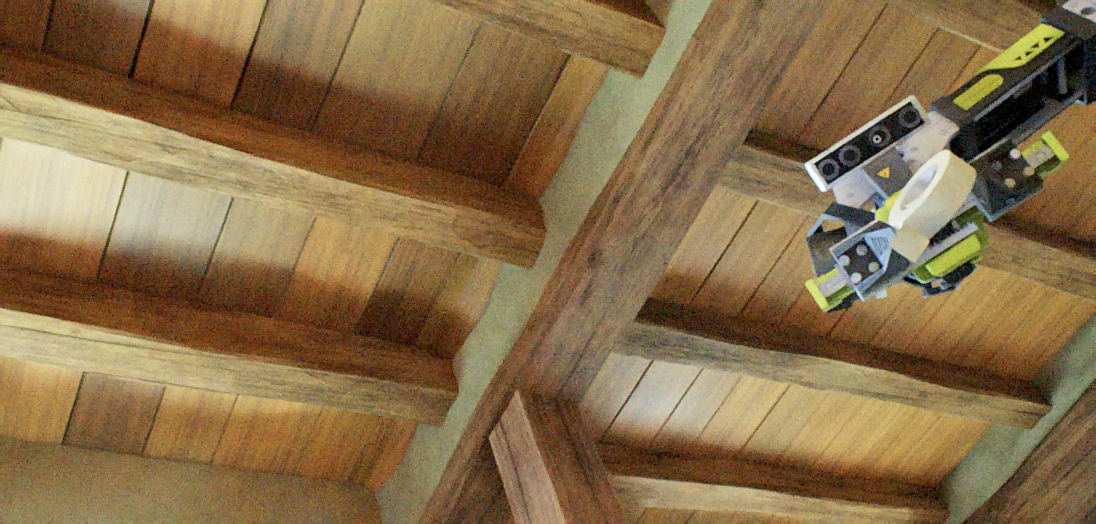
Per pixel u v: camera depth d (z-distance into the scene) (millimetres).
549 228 2342
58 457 2582
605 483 2198
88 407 2560
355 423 2807
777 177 2375
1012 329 3201
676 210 2116
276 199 2125
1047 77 861
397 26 2107
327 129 2225
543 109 2315
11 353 2205
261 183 2093
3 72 1868
